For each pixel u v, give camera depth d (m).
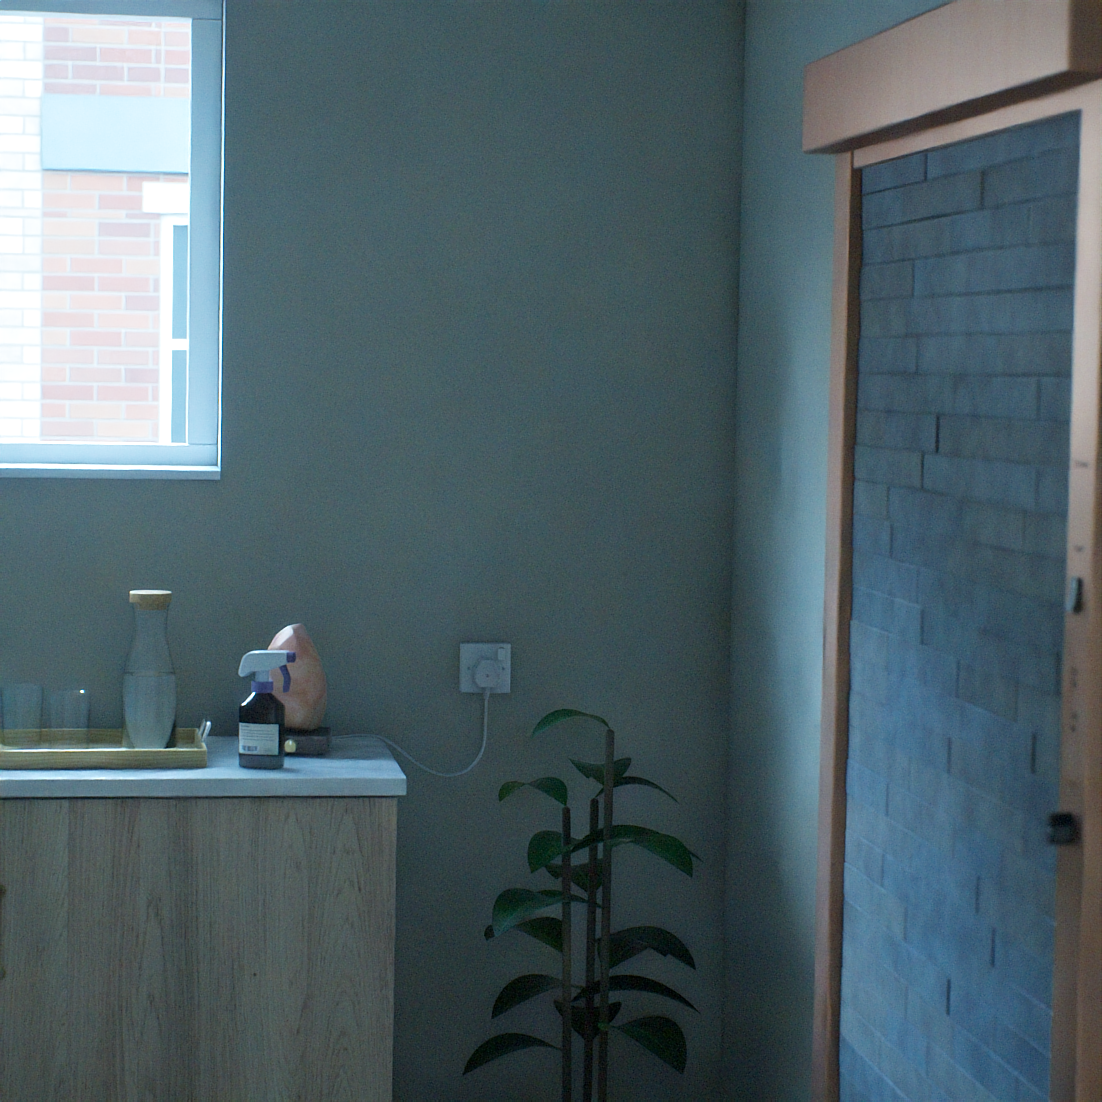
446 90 4.656
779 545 4.437
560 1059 4.807
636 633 4.773
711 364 4.759
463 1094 4.785
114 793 4.177
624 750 4.785
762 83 4.590
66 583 4.619
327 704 4.701
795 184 4.350
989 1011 3.033
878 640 3.494
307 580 4.680
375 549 4.694
